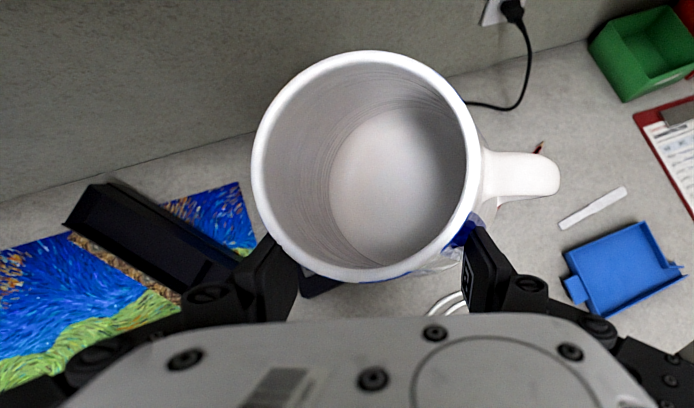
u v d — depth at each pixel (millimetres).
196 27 349
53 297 415
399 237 205
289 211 137
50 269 423
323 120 159
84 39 314
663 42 755
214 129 493
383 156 210
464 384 58
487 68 663
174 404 52
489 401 55
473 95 636
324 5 392
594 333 97
